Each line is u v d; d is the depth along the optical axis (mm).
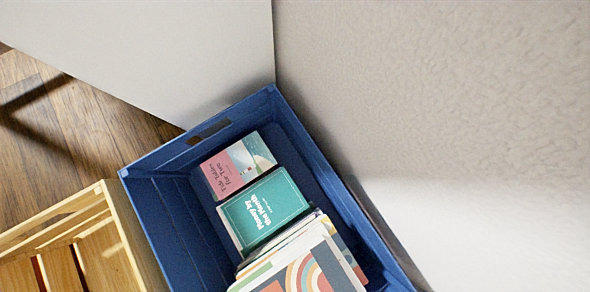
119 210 319
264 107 443
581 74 73
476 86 105
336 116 288
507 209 128
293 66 335
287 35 289
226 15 229
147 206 339
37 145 608
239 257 509
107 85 224
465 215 164
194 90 319
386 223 344
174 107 329
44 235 386
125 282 496
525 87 88
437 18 105
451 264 225
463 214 165
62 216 563
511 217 128
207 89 336
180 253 347
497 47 89
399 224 296
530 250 129
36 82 654
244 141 461
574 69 74
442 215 191
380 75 164
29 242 377
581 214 95
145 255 319
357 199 424
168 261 311
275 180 453
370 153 256
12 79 656
